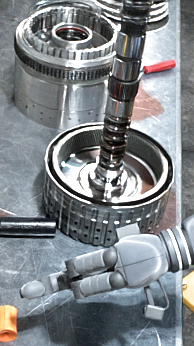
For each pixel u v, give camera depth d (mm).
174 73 1512
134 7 845
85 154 1141
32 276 978
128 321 933
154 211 1027
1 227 1017
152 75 1493
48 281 831
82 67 1185
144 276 761
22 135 1253
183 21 3744
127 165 1131
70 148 1121
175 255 783
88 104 1251
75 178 1087
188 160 2699
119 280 759
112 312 942
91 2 1712
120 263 759
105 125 999
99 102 1264
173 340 916
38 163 1192
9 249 1015
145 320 938
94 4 1697
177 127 1338
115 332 915
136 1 842
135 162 1140
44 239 1041
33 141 1242
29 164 1186
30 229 1024
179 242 786
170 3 1820
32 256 1010
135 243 772
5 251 1011
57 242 1040
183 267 795
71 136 1104
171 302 970
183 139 2814
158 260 769
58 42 1240
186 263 790
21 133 1258
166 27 1698
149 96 1419
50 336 897
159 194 1039
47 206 1070
